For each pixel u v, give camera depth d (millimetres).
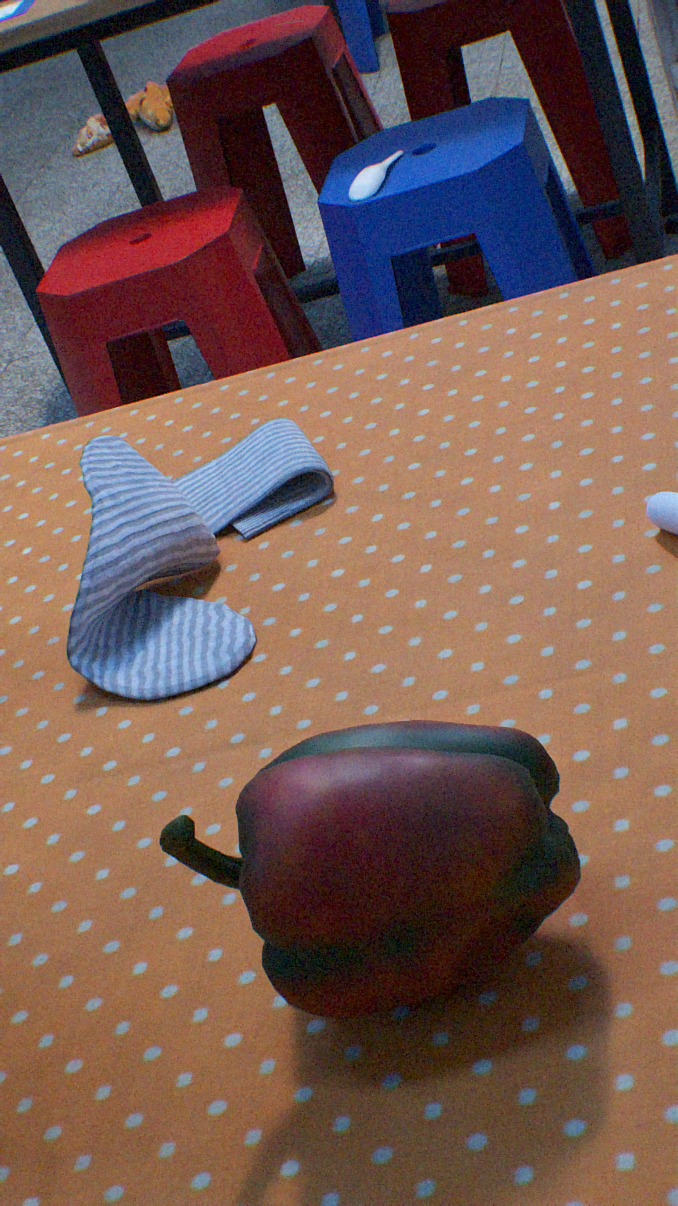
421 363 861
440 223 2181
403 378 854
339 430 831
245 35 3111
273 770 487
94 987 559
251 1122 489
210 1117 496
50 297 2308
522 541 693
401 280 2498
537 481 728
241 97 2973
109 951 571
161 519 742
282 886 467
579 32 2272
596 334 822
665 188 2959
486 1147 455
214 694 677
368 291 2244
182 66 3079
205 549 754
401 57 2931
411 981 478
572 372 799
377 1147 467
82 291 2268
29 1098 527
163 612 734
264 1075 503
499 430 776
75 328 2295
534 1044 478
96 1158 498
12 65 2392
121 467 766
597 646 619
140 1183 485
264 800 478
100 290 2266
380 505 757
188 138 3062
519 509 714
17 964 582
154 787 640
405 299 2513
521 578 672
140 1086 516
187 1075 513
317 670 667
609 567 657
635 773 556
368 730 504
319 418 849
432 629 663
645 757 561
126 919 582
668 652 602
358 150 2360
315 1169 468
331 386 875
